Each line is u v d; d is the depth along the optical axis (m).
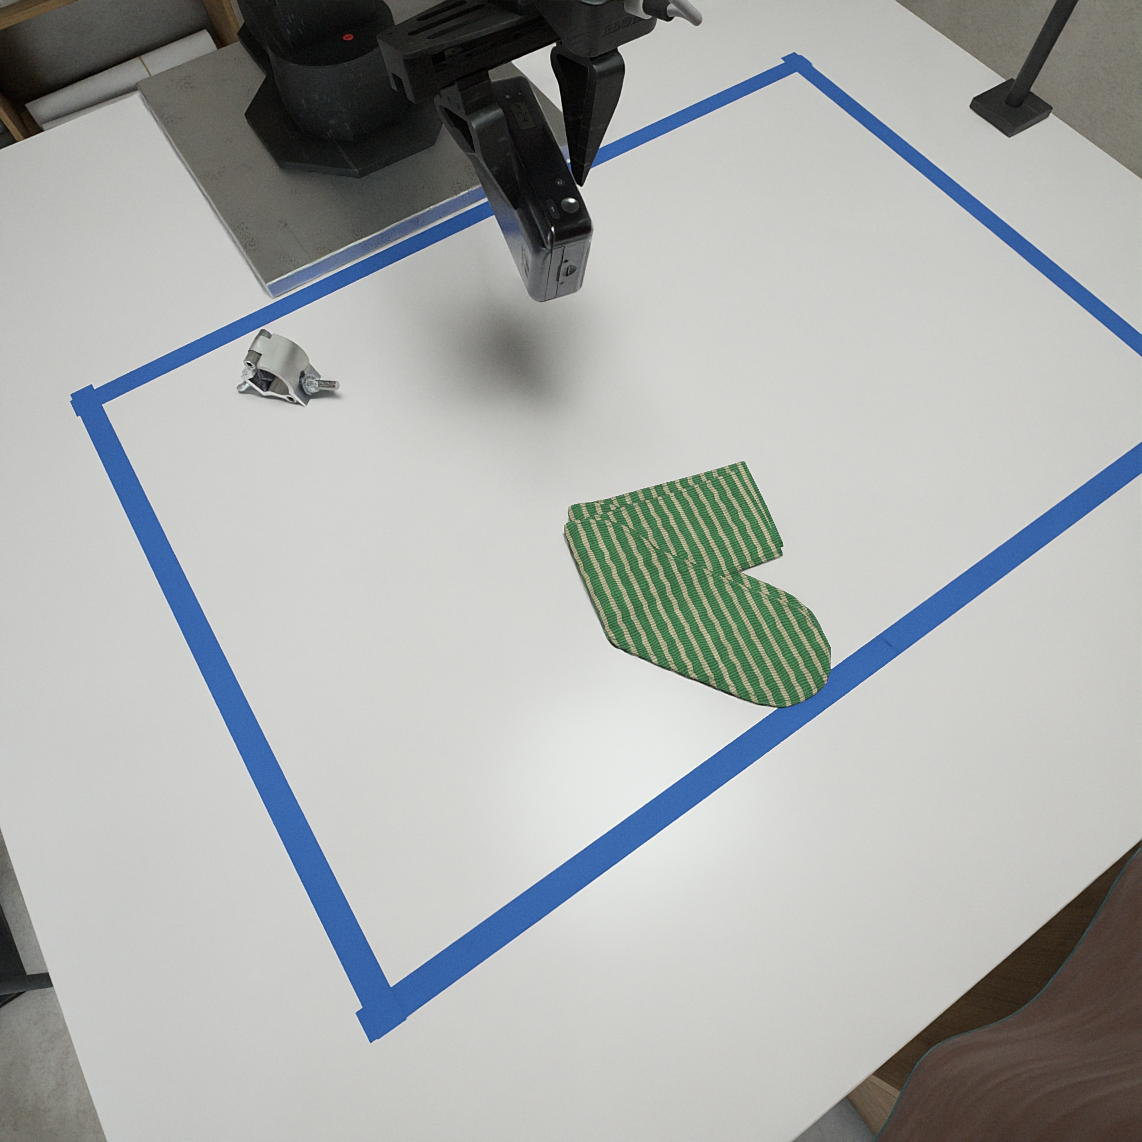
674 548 0.584
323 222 0.718
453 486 0.621
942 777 0.522
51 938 0.489
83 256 0.730
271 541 0.603
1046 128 0.784
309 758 0.534
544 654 0.562
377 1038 0.465
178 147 0.764
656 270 0.711
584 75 0.453
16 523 0.613
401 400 0.656
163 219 0.748
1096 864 0.498
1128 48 1.481
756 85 0.815
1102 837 0.505
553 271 0.486
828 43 0.843
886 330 0.679
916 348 0.670
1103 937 0.461
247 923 0.492
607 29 0.325
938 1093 0.413
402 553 0.597
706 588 0.573
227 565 0.595
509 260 0.719
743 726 0.539
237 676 0.559
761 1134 0.442
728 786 0.522
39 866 0.507
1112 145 1.599
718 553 0.585
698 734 0.537
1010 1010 0.799
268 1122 0.448
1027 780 0.521
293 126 0.760
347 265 0.719
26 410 0.658
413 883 0.500
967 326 0.680
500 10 0.381
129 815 0.520
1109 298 0.691
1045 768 0.524
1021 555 0.588
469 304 0.698
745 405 0.648
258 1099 0.453
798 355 0.669
